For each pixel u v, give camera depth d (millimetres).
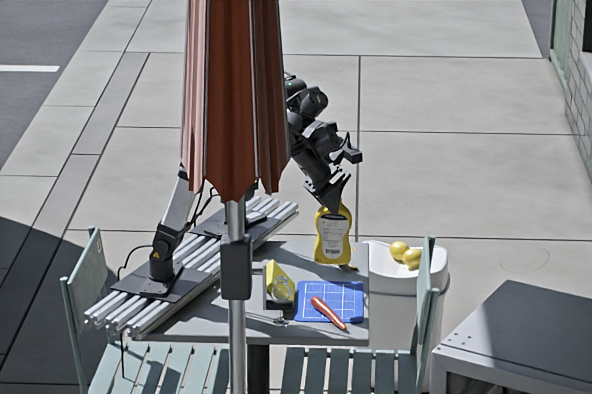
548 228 6239
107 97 7846
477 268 5868
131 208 6433
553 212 6400
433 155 7046
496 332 3493
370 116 7570
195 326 3771
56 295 5635
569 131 7365
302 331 3747
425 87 8016
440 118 7543
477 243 6094
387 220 6315
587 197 6560
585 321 3546
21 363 5138
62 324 5412
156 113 7608
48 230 6210
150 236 6153
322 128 3612
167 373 4133
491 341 3451
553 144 7190
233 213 3198
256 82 3013
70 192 6604
